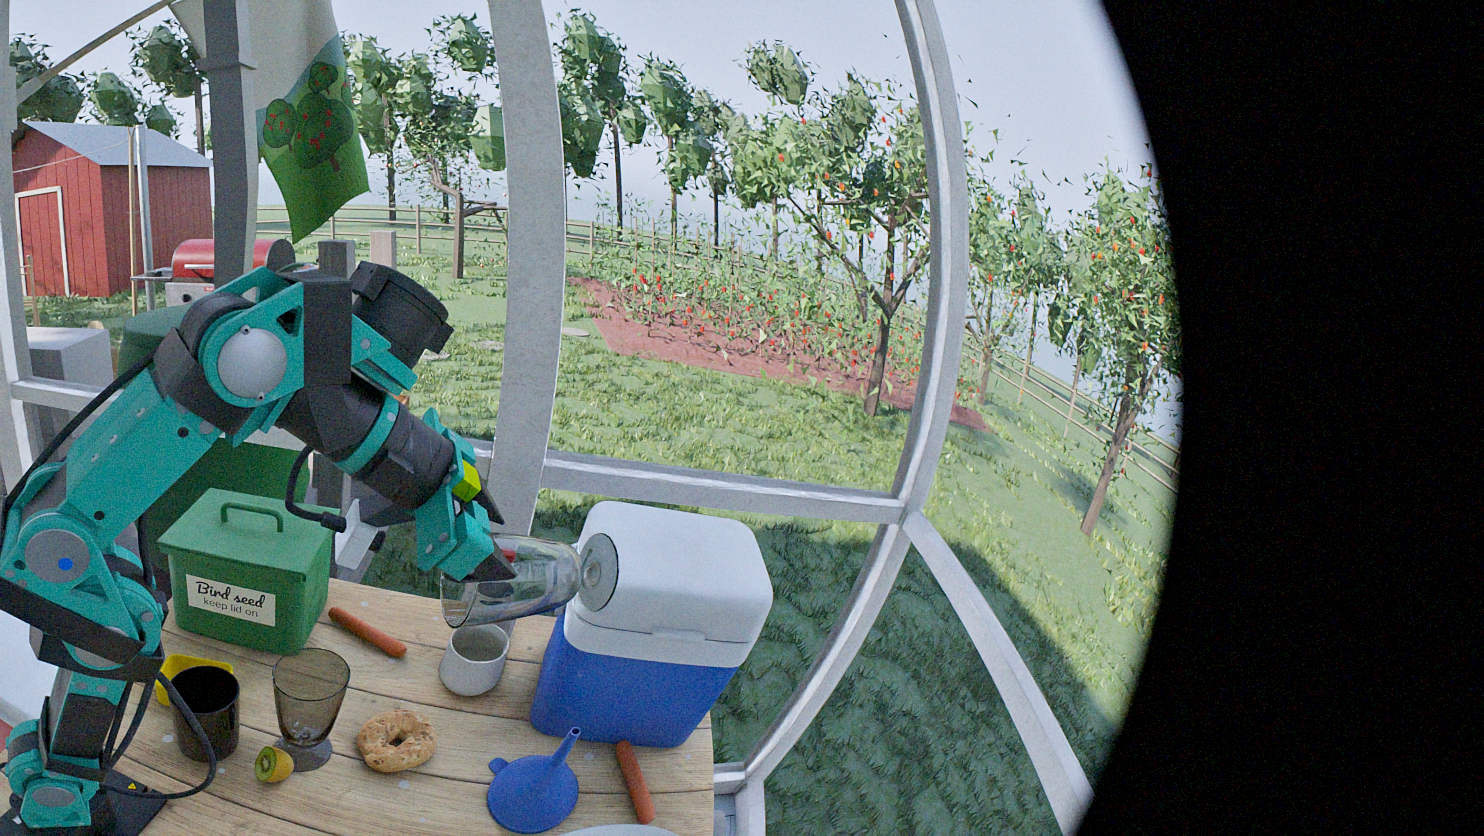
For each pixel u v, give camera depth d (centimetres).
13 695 103.5
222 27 92.7
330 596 83.0
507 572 33.4
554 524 233.9
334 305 29.6
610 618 41.9
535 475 78.7
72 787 38.0
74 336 244.0
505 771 44.7
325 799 48.0
